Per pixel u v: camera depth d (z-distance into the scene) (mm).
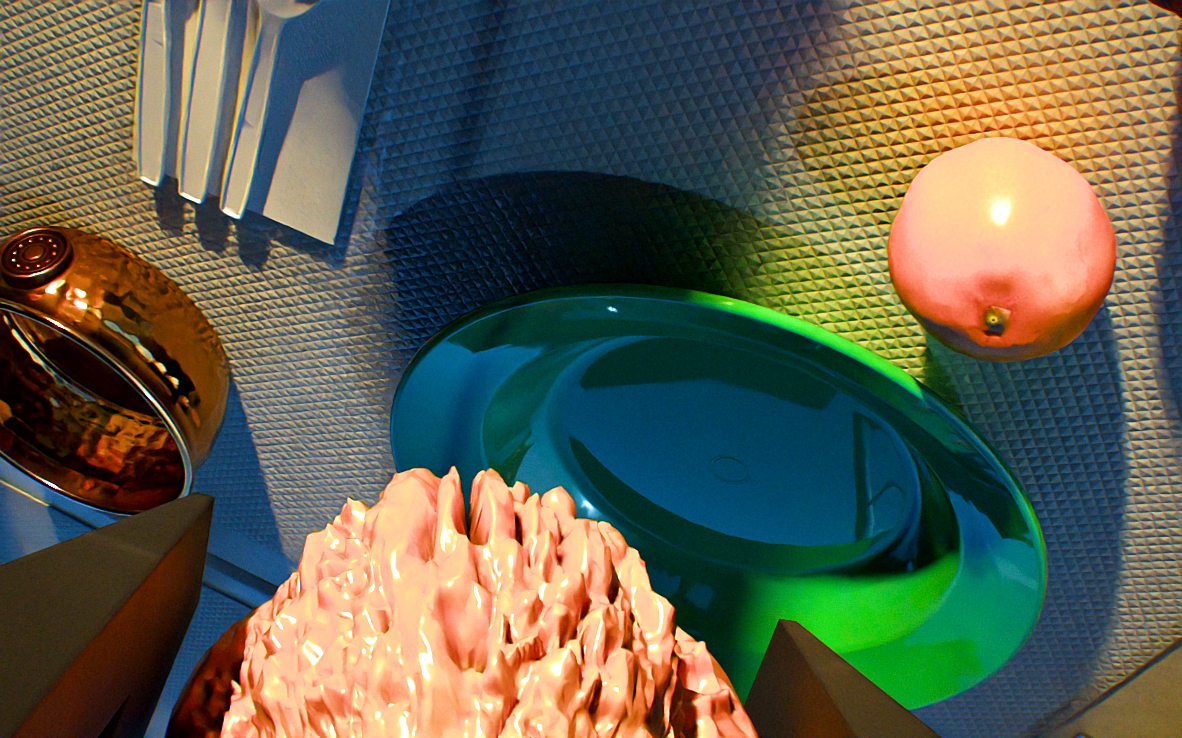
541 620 98
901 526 527
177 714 110
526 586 101
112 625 92
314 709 95
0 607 88
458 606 97
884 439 495
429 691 92
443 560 101
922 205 376
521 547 102
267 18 436
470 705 93
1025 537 456
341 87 457
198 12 452
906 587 533
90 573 96
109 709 96
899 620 536
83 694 88
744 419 507
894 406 441
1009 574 478
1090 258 366
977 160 372
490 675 93
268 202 509
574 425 545
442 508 103
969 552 486
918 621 527
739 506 544
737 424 510
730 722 113
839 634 558
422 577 99
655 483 551
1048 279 363
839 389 449
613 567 109
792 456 513
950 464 453
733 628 580
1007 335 375
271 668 99
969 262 366
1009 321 372
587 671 97
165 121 490
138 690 104
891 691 552
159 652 109
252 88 464
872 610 548
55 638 87
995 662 510
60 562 96
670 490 551
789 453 513
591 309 449
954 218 368
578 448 555
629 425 531
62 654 85
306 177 493
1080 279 364
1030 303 366
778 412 500
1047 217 361
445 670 93
